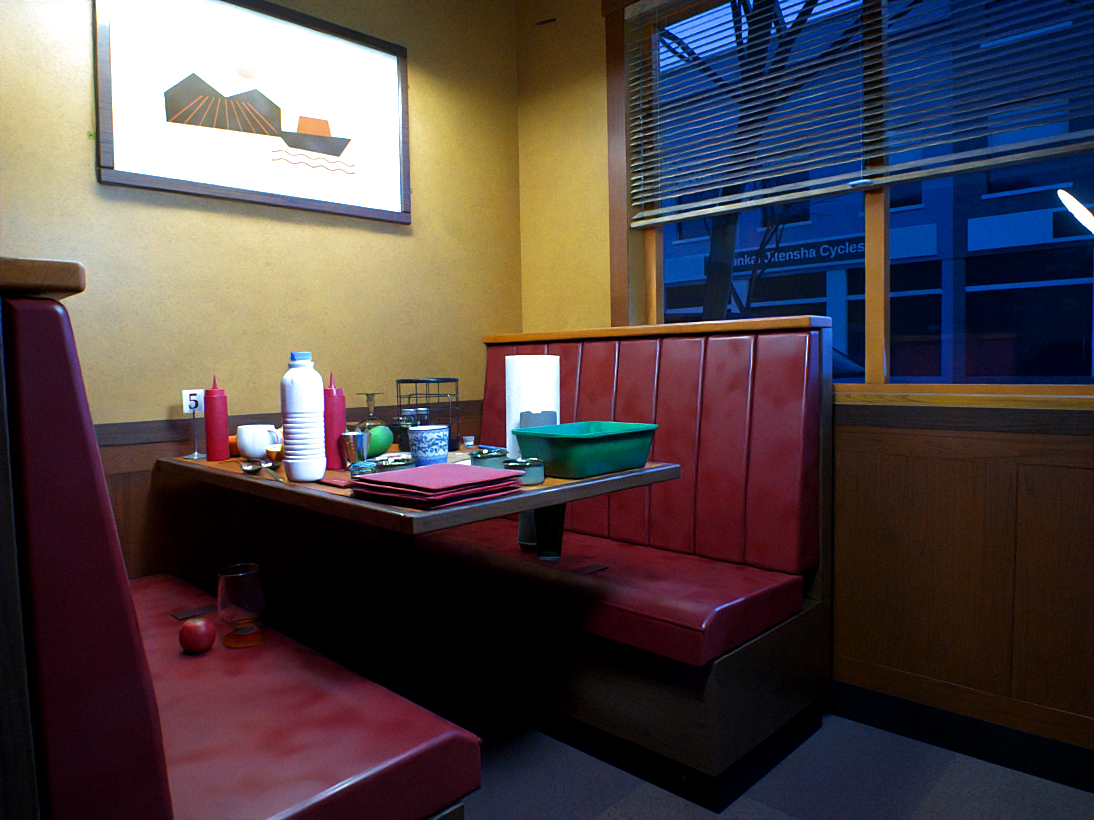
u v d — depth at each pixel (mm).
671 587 1655
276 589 2081
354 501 1184
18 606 645
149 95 1793
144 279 1810
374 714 1070
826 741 1834
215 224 1931
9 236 1604
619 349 2199
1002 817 1494
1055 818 1480
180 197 1865
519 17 2660
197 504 1919
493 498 1187
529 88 2645
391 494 1150
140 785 725
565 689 1805
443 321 2480
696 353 1997
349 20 2192
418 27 2370
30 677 661
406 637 1678
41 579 661
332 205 2149
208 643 1319
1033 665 1636
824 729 1895
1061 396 1588
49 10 1640
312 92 2105
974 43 1658
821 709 1901
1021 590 1647
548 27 2563
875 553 1877
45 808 668
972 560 1717
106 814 703
